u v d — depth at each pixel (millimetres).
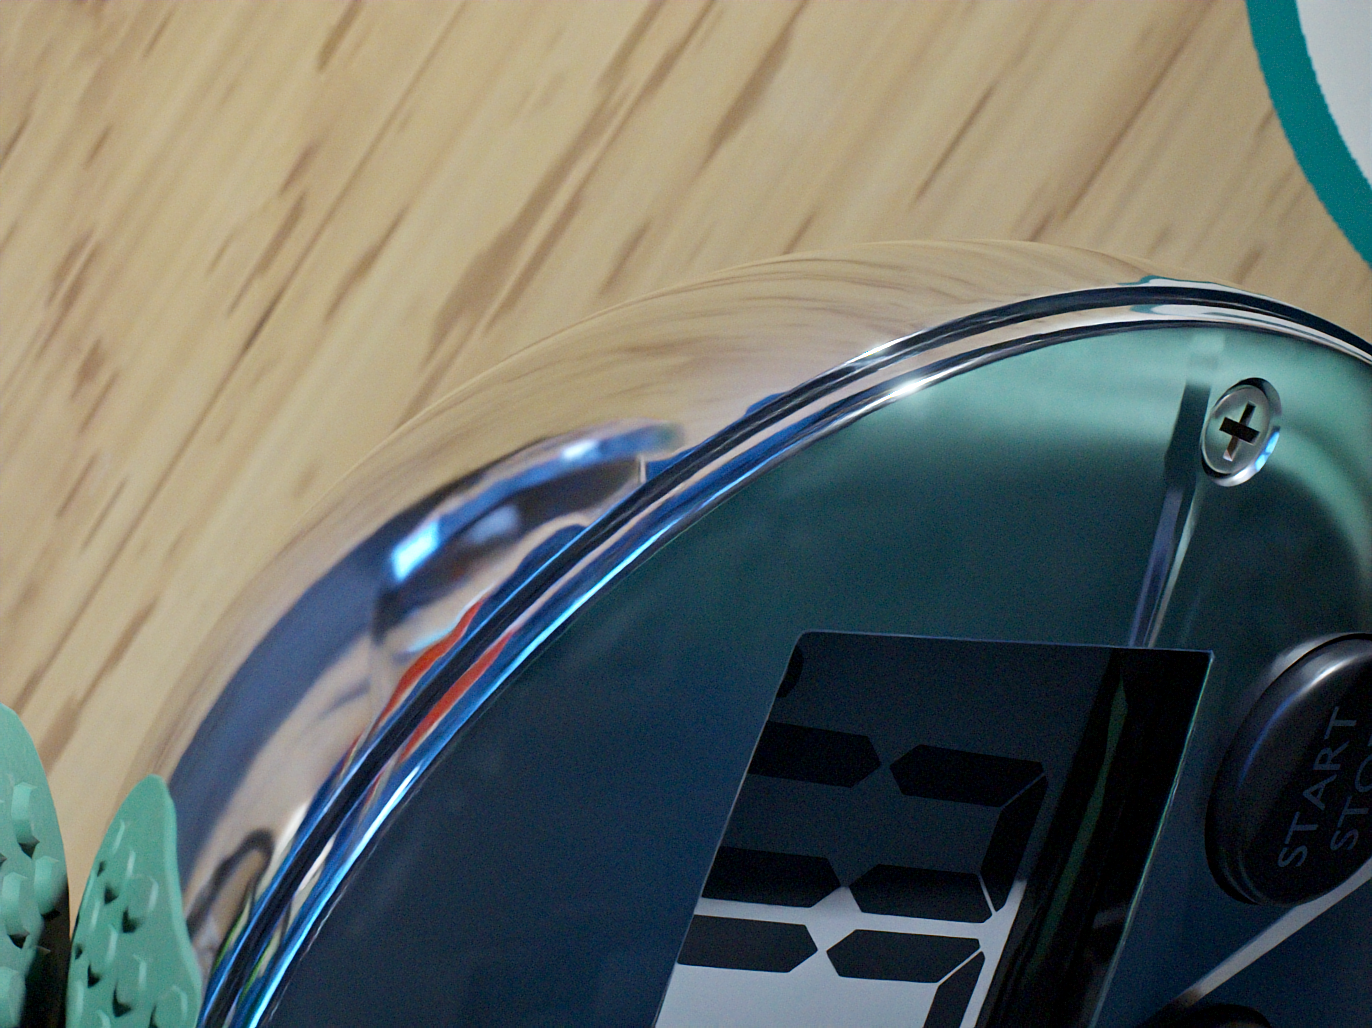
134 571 153
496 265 146
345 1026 86
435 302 147
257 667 94
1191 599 100
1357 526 104
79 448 153
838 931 104
